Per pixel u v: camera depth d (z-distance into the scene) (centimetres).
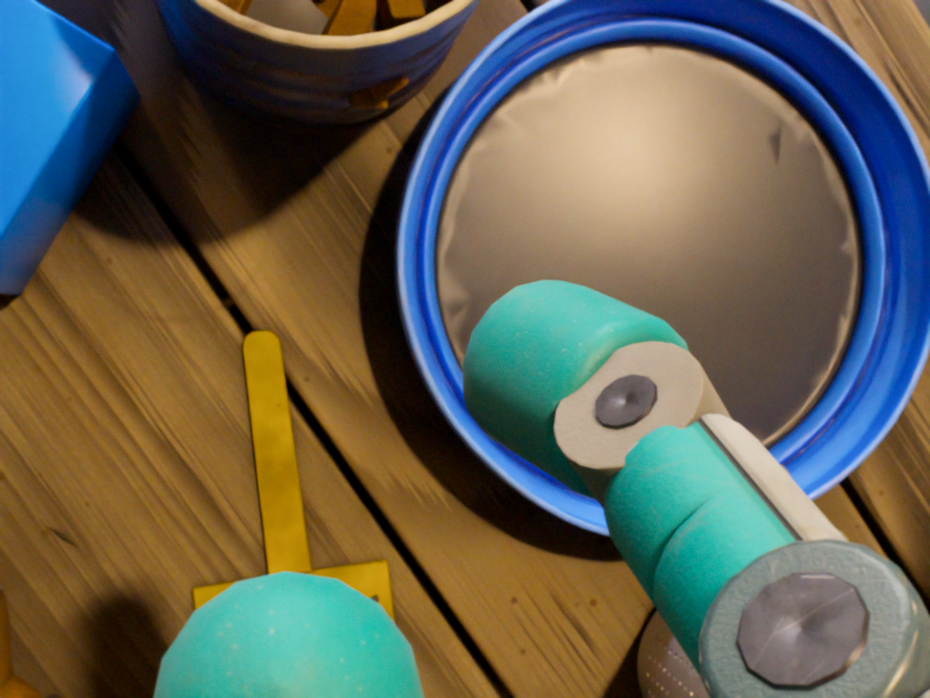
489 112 43.5
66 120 34.5
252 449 42.7
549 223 43.7
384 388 43.4
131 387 42.1
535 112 43.7
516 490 41.0
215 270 42.6
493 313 17.9
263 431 42.5
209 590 42.3
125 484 42.1
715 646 12.7
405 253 41.5
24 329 41.6
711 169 44.5
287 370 43.0
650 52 44.4
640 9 43.4
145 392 42.2
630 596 44.8
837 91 44.0
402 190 43.5
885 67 45.9
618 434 15.4
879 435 42.4
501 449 43.0
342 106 38.4
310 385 43.1
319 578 12.2
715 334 44.6
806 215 45.2
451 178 43.4
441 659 43.7
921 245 43.8
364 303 43.3
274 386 42.5
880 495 46.1
